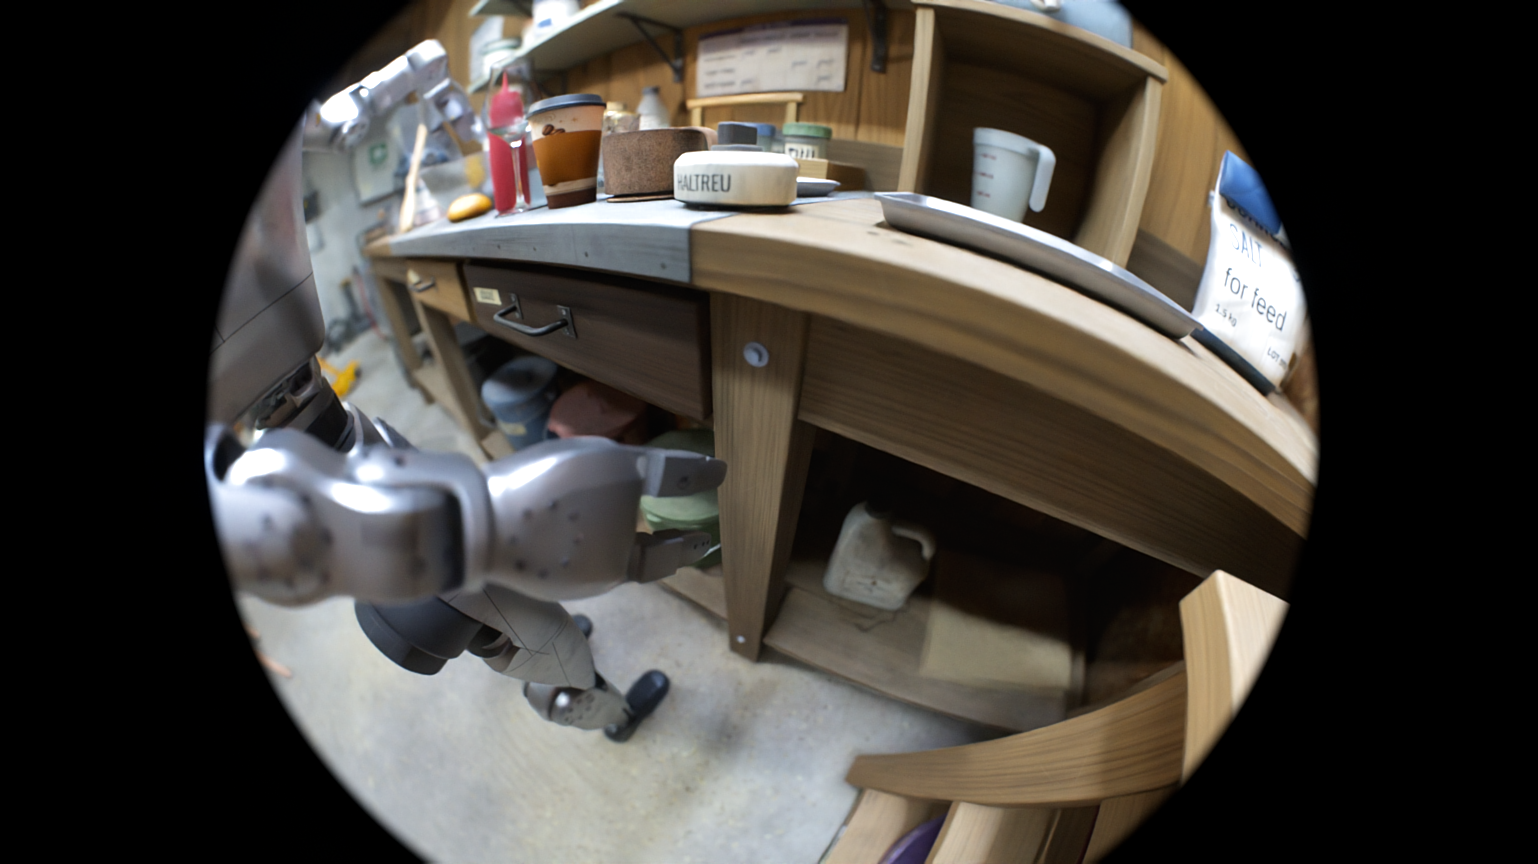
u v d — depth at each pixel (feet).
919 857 0.934
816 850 1.288
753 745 1.924
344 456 0.275
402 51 2.946
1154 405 0.354
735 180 0.649
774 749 1.905
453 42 2.166
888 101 1.572
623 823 1.352
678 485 0.720
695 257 0.628
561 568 0.483
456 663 1.976
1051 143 1.176
